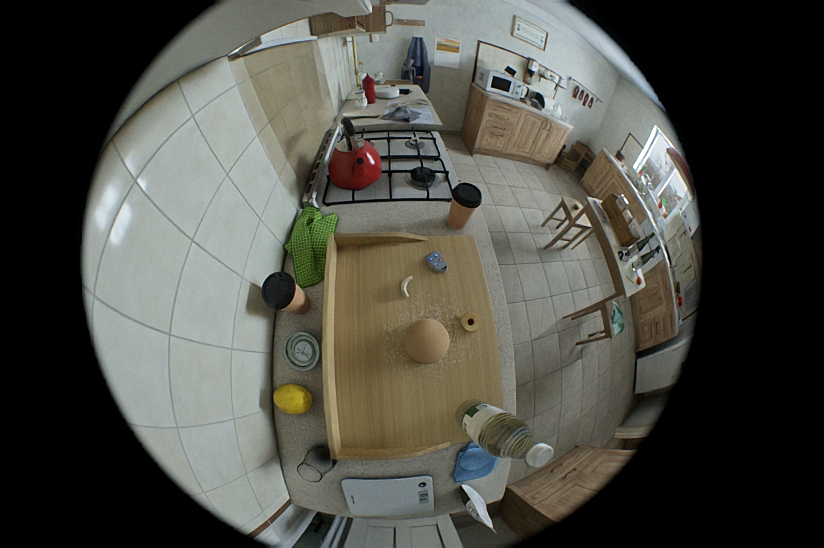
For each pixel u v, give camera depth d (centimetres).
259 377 32.8
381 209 59.6
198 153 17.6
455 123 223.0
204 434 10.7
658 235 60.5
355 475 25.9
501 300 45.9
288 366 39.1
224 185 26.4
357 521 38.6
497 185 192.3
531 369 108.2
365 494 21.6
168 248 14.5
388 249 51.1
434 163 76.8
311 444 29.8
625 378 72.1
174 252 15.8
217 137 21.0
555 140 165.3
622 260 65.2
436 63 144.3
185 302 17.5
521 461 69.0
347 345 40.5
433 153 80.4
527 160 213.6
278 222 48.9
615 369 84.8
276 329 43.3
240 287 32.6
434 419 32.3
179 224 16.6
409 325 42.4
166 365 10.3
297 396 31.1
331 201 67.4
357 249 51.3
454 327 41.8
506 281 141.8
